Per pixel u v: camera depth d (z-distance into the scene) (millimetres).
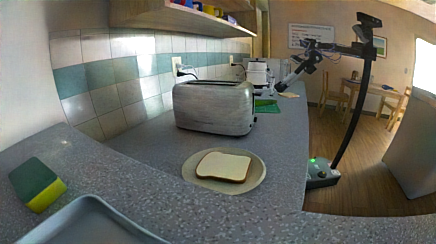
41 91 289
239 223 117
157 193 152
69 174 163
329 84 2591
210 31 785
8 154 172
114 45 461
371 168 1140
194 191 157
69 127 313
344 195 929
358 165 1225
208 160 388
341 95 2184
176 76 802
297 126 597
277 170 371
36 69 256
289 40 2523
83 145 238
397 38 1472
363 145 1535
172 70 765
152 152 459
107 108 509
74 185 146
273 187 319
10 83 194
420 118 701
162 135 560
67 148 225
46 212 93
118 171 182
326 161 1158
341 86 2418
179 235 105
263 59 1308
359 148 1490
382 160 1195
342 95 2186
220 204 140
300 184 317
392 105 1748
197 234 106
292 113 729
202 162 381
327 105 2778
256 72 1050
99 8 345
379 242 58
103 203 110
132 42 522
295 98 975
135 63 567
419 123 711
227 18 700
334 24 2006
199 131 558
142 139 533
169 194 152
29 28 182
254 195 301
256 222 117
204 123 534
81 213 105
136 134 568
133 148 478
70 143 242
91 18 342
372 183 959
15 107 222
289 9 2214
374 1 1320
